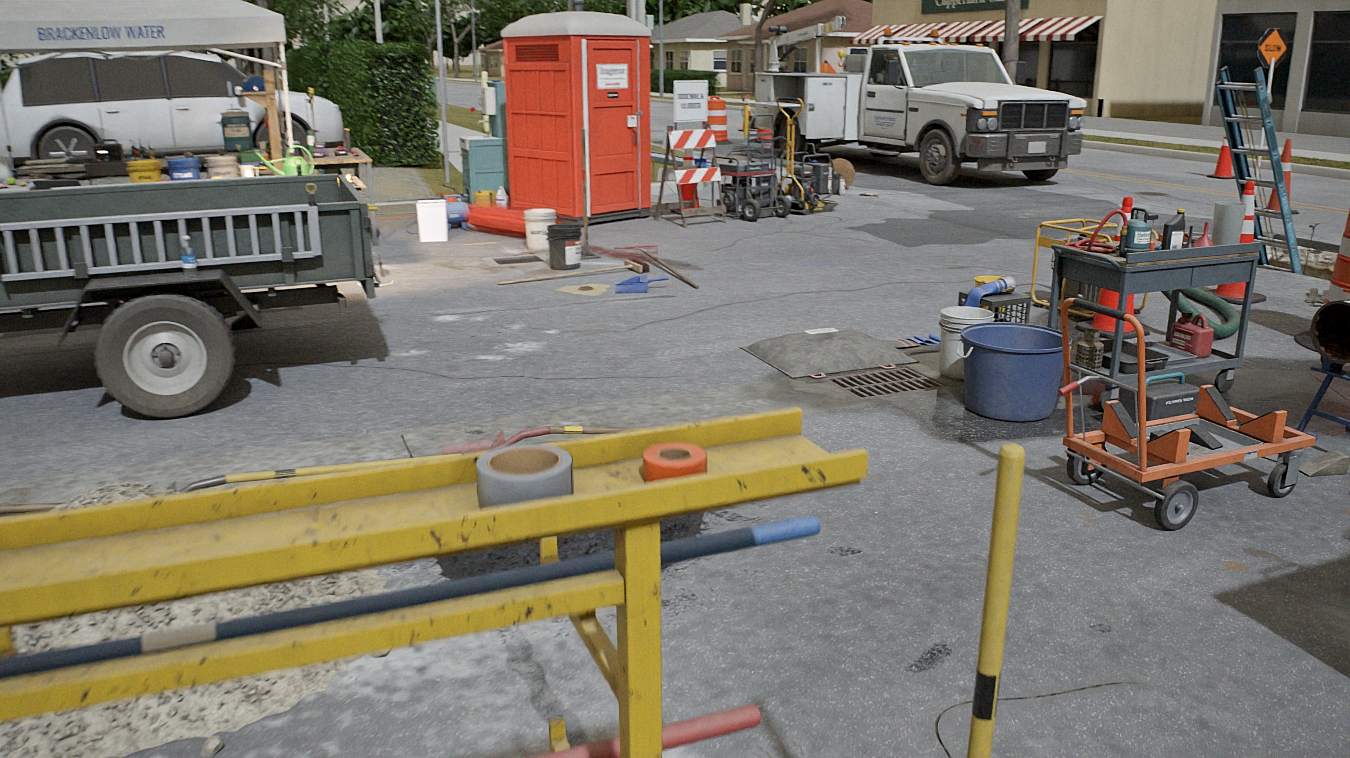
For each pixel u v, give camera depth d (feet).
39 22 27.828
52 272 16.295
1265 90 26.559
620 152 37.134
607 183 37.000
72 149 44.118
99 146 37.034
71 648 3.941
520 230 33.727
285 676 9.655
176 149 45.776
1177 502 12.903
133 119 44.801
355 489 3.552
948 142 47.483
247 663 3.148
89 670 3.014
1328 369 15.116
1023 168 47.285
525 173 37.847
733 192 38.376
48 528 3.200
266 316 23.270
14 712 2.916
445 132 46.015
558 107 35.782
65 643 9.166
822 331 20.565
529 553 11.832
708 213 37.128
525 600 3.458
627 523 3.469
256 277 17.770
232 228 17.183
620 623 3.698
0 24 27.472
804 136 59.765
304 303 18.889
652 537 3.560
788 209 38.455
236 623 4.148
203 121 45.997
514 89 37.340
